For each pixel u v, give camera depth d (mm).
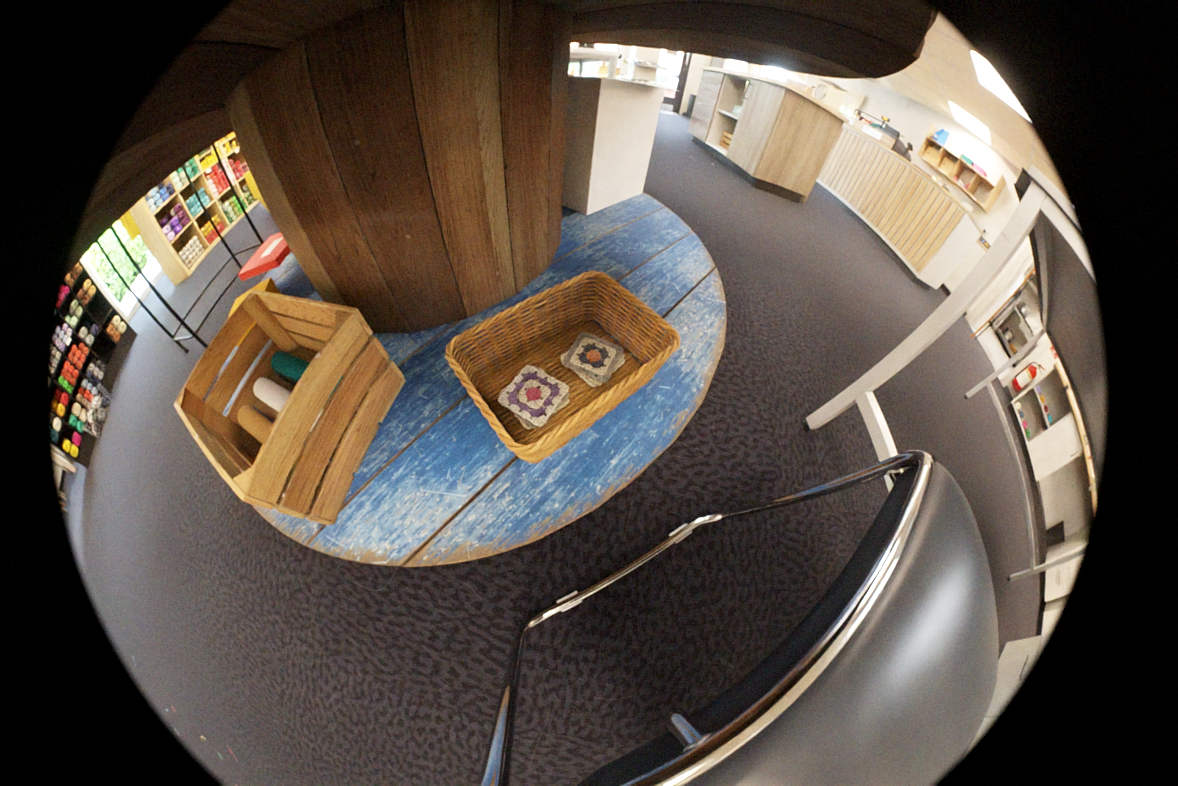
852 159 1608
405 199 376
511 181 466
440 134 314
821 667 73
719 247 1032
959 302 208
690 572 475
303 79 130
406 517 438
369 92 203
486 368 570
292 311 431
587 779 75
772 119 1125
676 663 385
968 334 1370
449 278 550
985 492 528
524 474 498
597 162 791
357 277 473
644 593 454
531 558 476
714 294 780
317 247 392
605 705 342
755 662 374
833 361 781
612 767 78
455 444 513
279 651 276
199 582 267
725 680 360
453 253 508
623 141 793
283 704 201
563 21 266
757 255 1048
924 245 1199
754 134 1338
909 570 89
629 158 884
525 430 532
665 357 486
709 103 1671
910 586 81
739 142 1517
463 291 596
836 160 1812
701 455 594
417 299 562
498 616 418
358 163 287
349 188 312
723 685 355
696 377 626
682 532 496
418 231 436
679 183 1389
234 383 419
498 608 425
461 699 326
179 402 257
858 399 468
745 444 613
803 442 624
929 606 65
